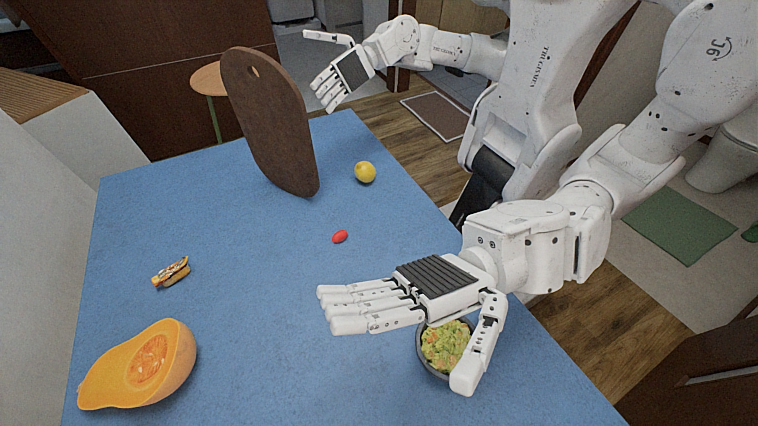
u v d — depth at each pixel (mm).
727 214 1722
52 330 648
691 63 325
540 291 322
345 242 716
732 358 857
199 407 494
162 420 482
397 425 477
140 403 434
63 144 1164
